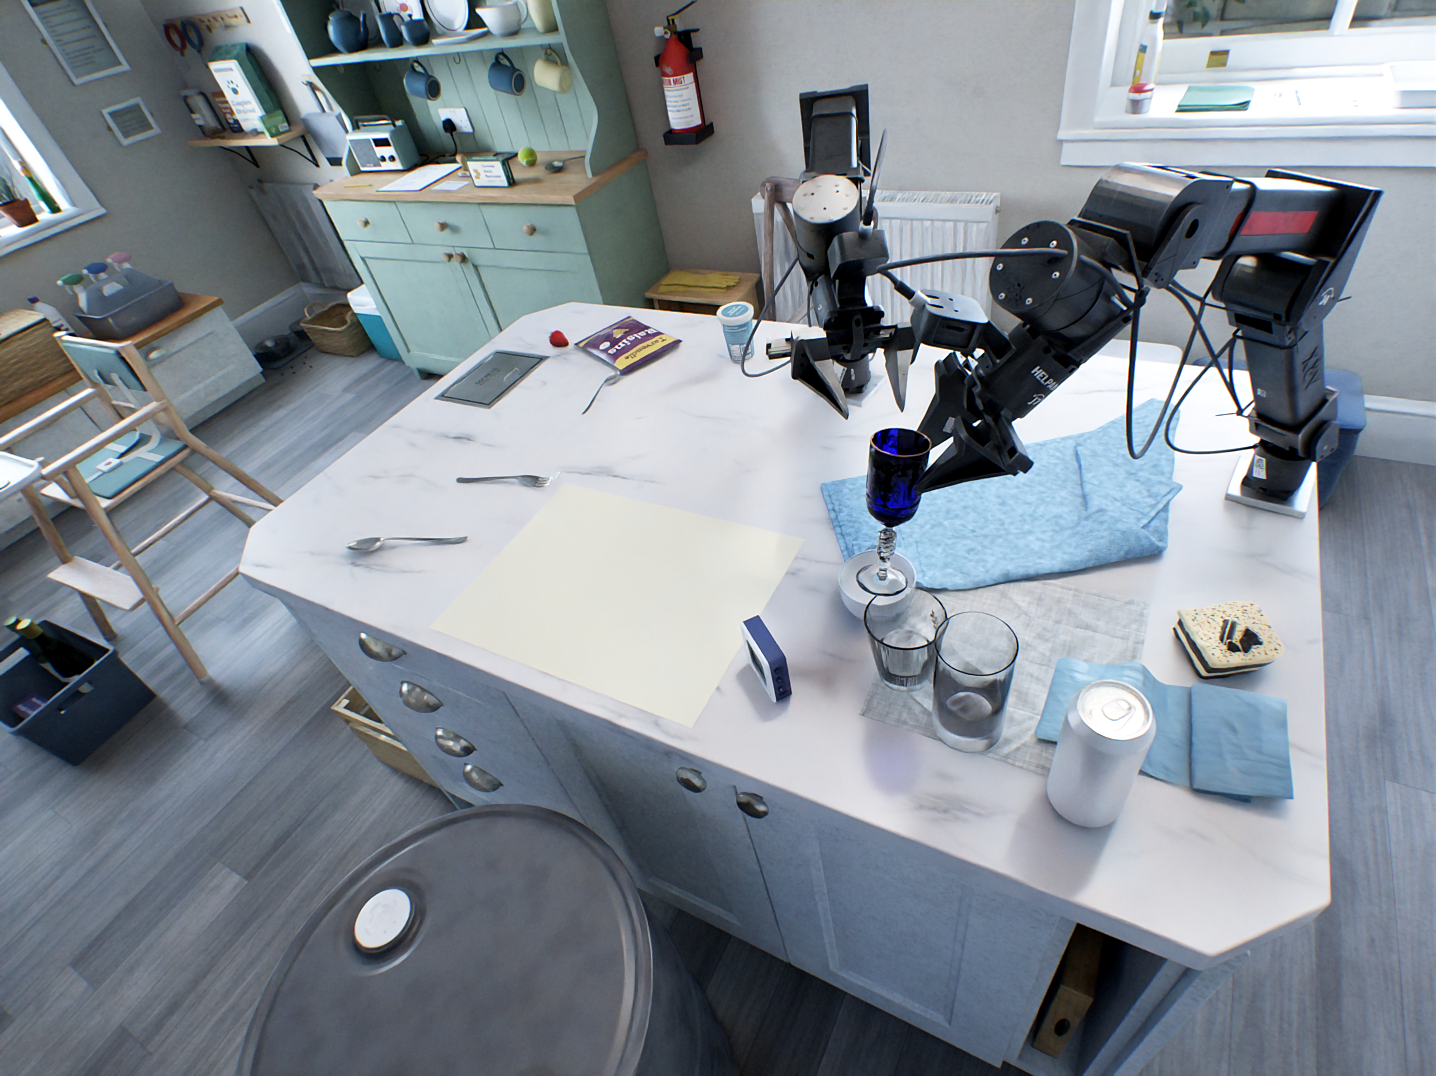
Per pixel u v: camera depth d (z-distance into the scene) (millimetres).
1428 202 1784
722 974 1467
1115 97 2058
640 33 2392
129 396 2147
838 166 804
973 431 569
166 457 2178
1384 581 1886
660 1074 841
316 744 2041
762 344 1418
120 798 2010
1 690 2214
